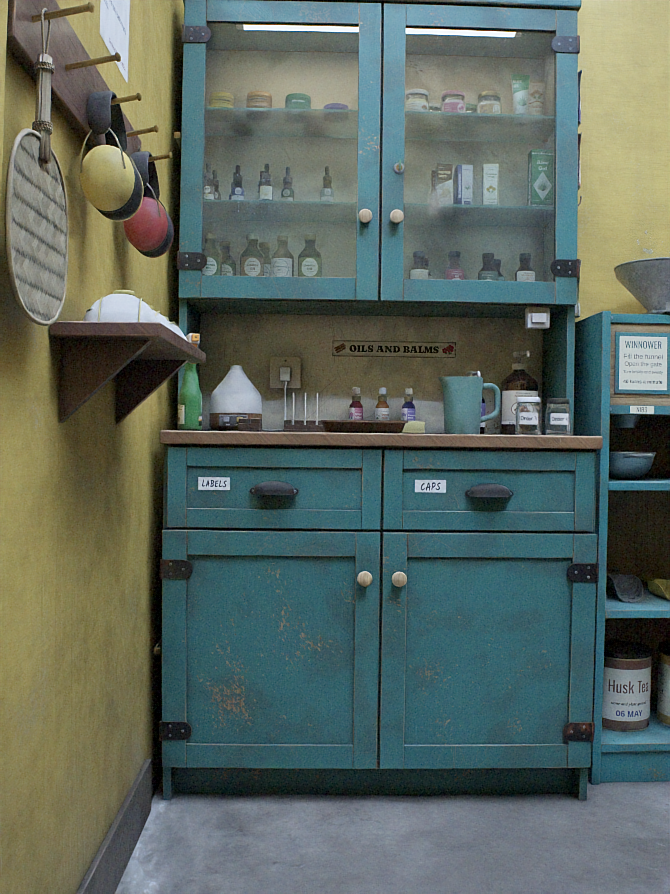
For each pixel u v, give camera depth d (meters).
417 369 2.300
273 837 1.732
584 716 1.894
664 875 1.578
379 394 2.298
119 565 1.589
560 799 1.927
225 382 2.151
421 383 2.301
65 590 1.244
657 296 2.092
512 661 1.895
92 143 1.299
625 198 2.319
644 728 2.110
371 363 2.296
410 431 2.068
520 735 1.898
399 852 1.675
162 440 1.855
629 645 2.186
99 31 1.371
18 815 1.040
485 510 1.890
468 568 1.889
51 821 1.173
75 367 1.200
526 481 1.891
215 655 1.879
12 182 0.896
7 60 0.970
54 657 1.192
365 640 1.879
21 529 1.054
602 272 2.320
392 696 1.883
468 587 1.890
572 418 2.085
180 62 2.167
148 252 1.571
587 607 1.890
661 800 1.917
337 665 1.886
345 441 1.864
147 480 1.846
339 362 2.294
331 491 1.881
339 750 1.882
